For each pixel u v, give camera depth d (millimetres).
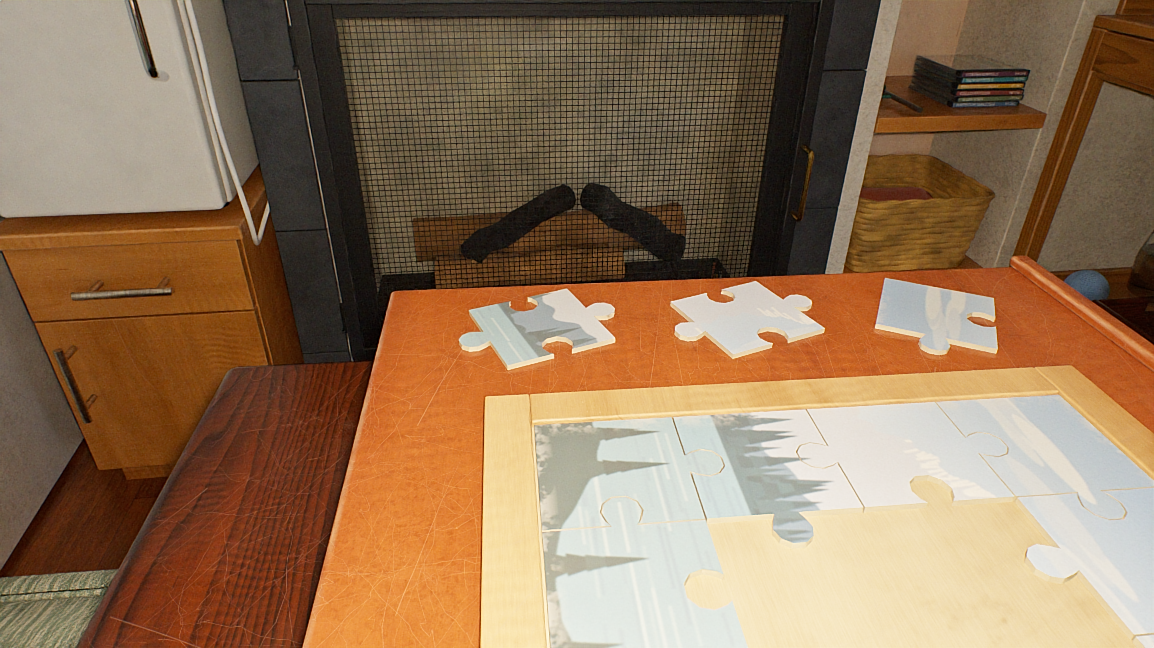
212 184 1005
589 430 328
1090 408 344
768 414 339
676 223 1427
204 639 330
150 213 1056
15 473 1166
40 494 1227
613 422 333
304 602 348
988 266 1382
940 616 250
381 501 298
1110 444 324
